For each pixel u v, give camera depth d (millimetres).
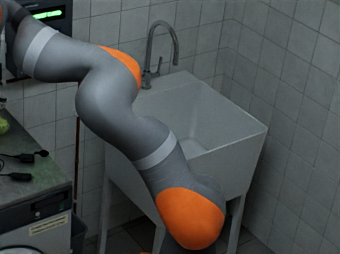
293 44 3010
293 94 3088
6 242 2200
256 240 3556
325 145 3007
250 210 3559
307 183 3160
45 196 2203
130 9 2871
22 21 1738
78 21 2731
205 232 1751
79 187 3209
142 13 2921
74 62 1689
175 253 1909
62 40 1685
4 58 2599
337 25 2783
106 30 2843
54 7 2496
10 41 2510
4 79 2617
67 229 2353
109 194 3113
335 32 2801
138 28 2949
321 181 3083
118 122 1643
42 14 2478
